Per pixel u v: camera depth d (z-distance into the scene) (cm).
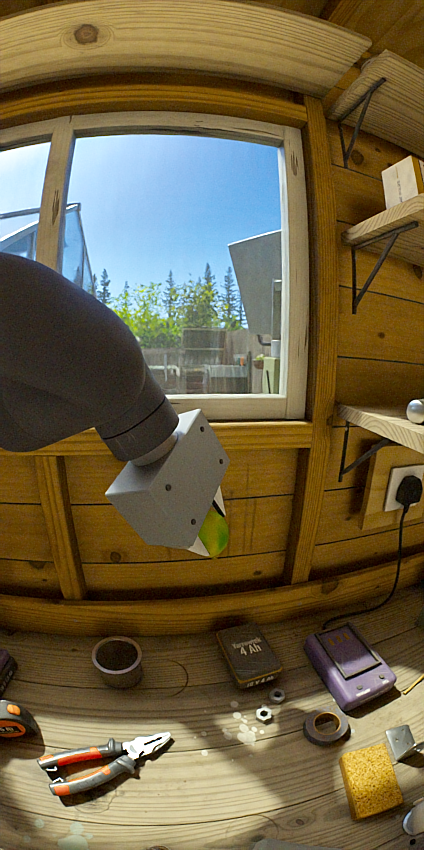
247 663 40.6
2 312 11.8
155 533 30.8
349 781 20.1
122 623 49.9
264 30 19.8
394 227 31.5
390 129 34.1
